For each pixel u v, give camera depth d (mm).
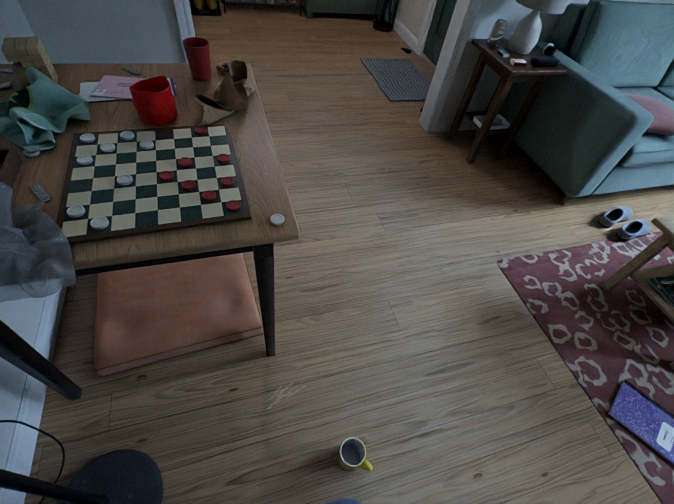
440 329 1491
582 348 1510
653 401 1384
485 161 2324
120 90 1002
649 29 1990
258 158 895
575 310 1634
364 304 1523
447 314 1542
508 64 1830
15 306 1100
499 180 2210
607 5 1863
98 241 679
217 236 721
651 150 1839
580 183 1931
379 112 2558
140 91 860
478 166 2278
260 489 1069
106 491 995
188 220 726
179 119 960
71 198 726
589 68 2038
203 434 1143
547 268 1779
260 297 996
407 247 1762
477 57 2146
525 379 1395
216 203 766
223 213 750
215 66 1171
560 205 2124
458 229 1887
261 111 1033
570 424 1304
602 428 1309
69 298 1380
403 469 1148
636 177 2034
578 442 1267
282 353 1343
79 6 1461
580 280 1755
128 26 1557
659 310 1694
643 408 1361
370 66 3010
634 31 1963
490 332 1511
